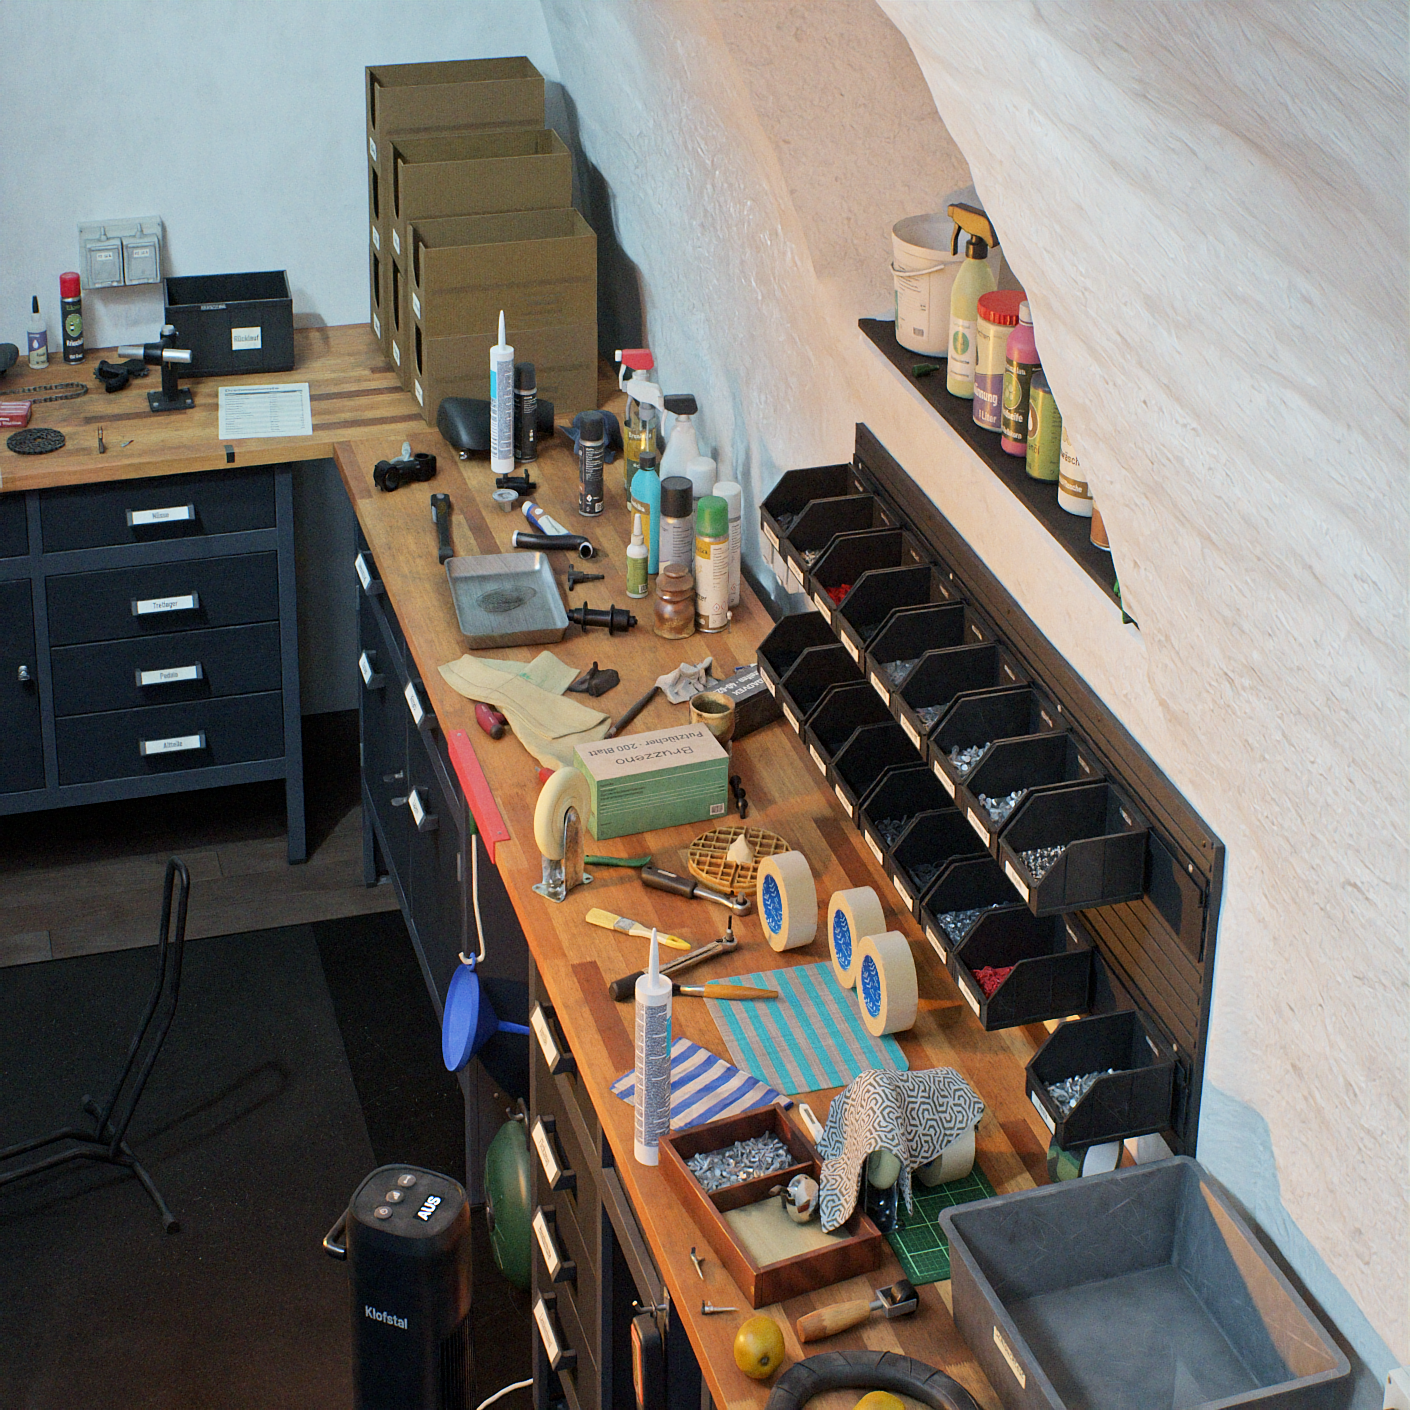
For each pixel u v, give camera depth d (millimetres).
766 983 4076
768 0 4337
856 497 4442
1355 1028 3060
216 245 6381
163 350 5911
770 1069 3883
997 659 3979
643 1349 3628
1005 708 3858
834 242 4475
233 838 6307
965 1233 3390
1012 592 3988
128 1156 5154
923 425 4251
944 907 3938
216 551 5910
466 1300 3382
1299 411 2382
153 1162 5225
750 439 5483
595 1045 3928
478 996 4805
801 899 4098
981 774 3727
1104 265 2738
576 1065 4100
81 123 6192
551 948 4149
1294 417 2403
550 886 4300
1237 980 3407
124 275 6262
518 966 4984
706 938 4184
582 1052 3912
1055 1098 3550
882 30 4359
